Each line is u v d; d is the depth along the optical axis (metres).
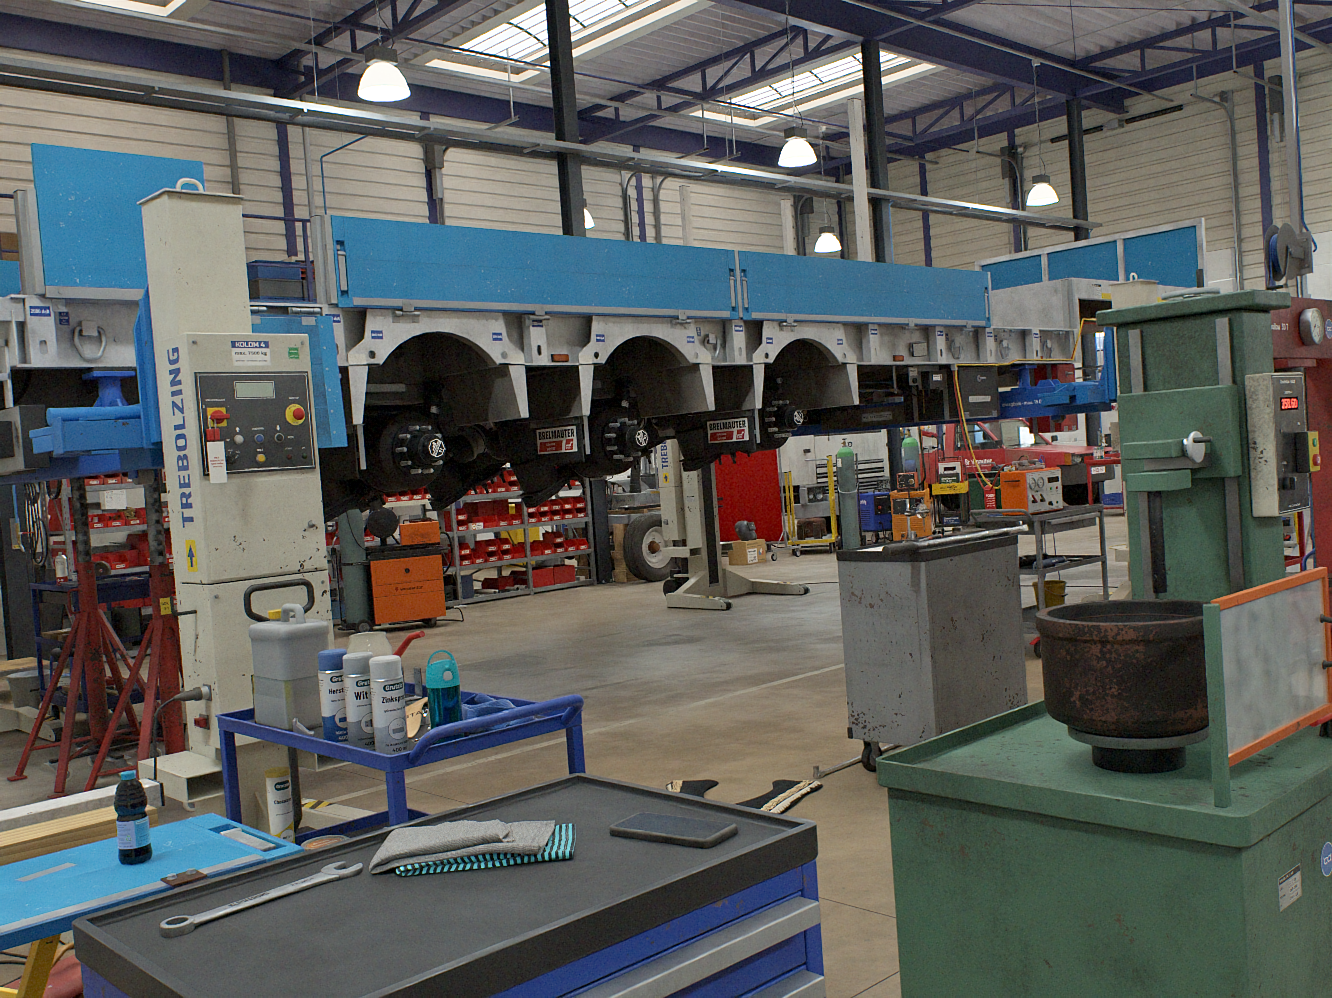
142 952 1.304
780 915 1.458
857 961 3.503
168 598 5.821
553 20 14.865
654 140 25.345
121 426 4.327
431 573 11.826
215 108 12.036
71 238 4.869
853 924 3.774
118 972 1.277
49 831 2.494
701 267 7.238
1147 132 24.138
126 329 5.120
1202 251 11.912
